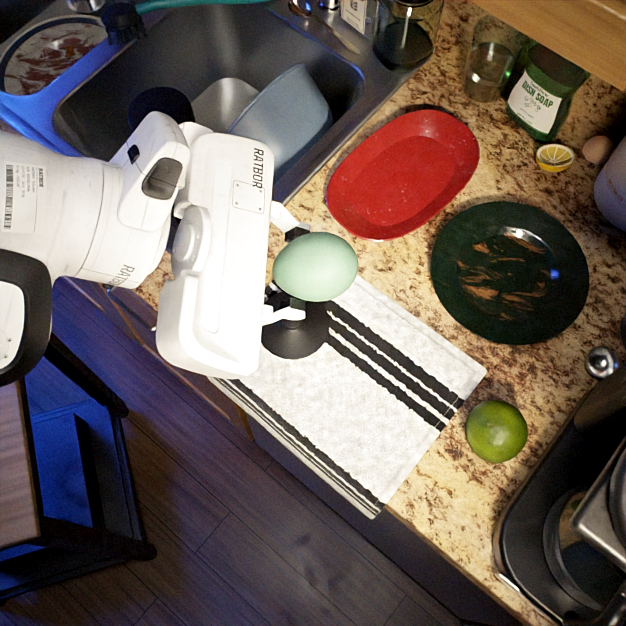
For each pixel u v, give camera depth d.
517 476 0.808
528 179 0.961
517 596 0.759
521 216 0.920
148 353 1.837
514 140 0.986
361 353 0.862
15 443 0.969
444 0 1.025
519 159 0.974
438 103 1.012
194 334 0.509
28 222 0.446
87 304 1.892
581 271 0.887
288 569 1.630
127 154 0.497
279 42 1.120
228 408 1.423
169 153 0.465
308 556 1.641
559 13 0.505
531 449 0.820
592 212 0.941
